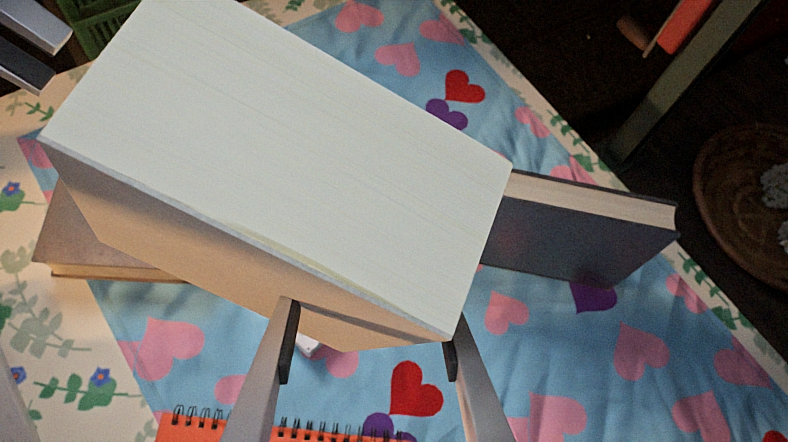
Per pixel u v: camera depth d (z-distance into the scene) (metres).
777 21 2.283
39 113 0.677
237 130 0.128
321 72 0.139
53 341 0.564
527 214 0.523
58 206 0.578
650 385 0.615
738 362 0.638
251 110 0.130
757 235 0.936
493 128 0.744
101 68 0.120
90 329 0.573
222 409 0.554
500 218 0.538
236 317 0.595
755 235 0.937
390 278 0.133
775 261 0.918
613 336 0.635
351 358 0.591
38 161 0.648
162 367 0.565
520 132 0.746
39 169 0.644
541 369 0.609
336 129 0.137
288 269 0.131
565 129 0.758
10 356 0.553
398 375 0.588
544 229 0.543
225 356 0.577
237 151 0.126
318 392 0.572
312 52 0.140
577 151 0.744
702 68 0.742
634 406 0.602
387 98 0.145
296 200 0.129
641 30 0.818
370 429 0.562
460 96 0.761
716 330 0.653
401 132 0.144
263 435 0.118
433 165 0.145
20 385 0.542
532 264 0.619
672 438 0.592
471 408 0.124
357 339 0.182
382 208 0.136
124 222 0.153
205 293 0.603
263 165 0.128
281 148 0.131
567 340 0.627
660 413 0.602
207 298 0.601
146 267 0.561
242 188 0.125
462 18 0.827
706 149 0.937
